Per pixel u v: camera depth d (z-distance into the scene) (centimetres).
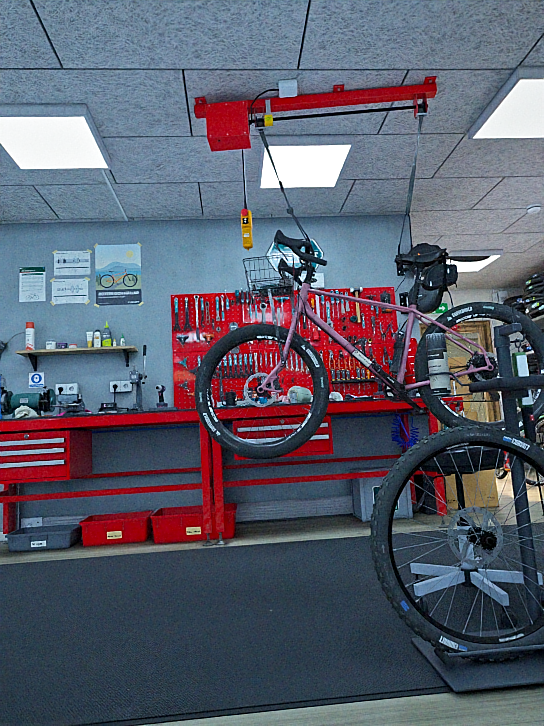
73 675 160.1
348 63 266.5
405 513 394.0
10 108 281.8
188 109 298.9
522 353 170.6
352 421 432.9
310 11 232.0
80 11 224.8
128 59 254.7
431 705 132.6
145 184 380.7
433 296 420.7
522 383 145.7
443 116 317.8
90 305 429.3
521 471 163.5
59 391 410.4
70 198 395.7
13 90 272.1
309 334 438.6
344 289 446.6
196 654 169.9
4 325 421.5
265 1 225.2
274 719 130.4
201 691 145.3
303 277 439.7
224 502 415.6
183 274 439.1
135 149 333.9
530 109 304.9
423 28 246.0
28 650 181.7
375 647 167.2
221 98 288.2
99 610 219.8
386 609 200.7
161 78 269.4
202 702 139.3
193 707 137.1
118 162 348.4
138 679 154.8
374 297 447.7
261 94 280.2
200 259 442.1
